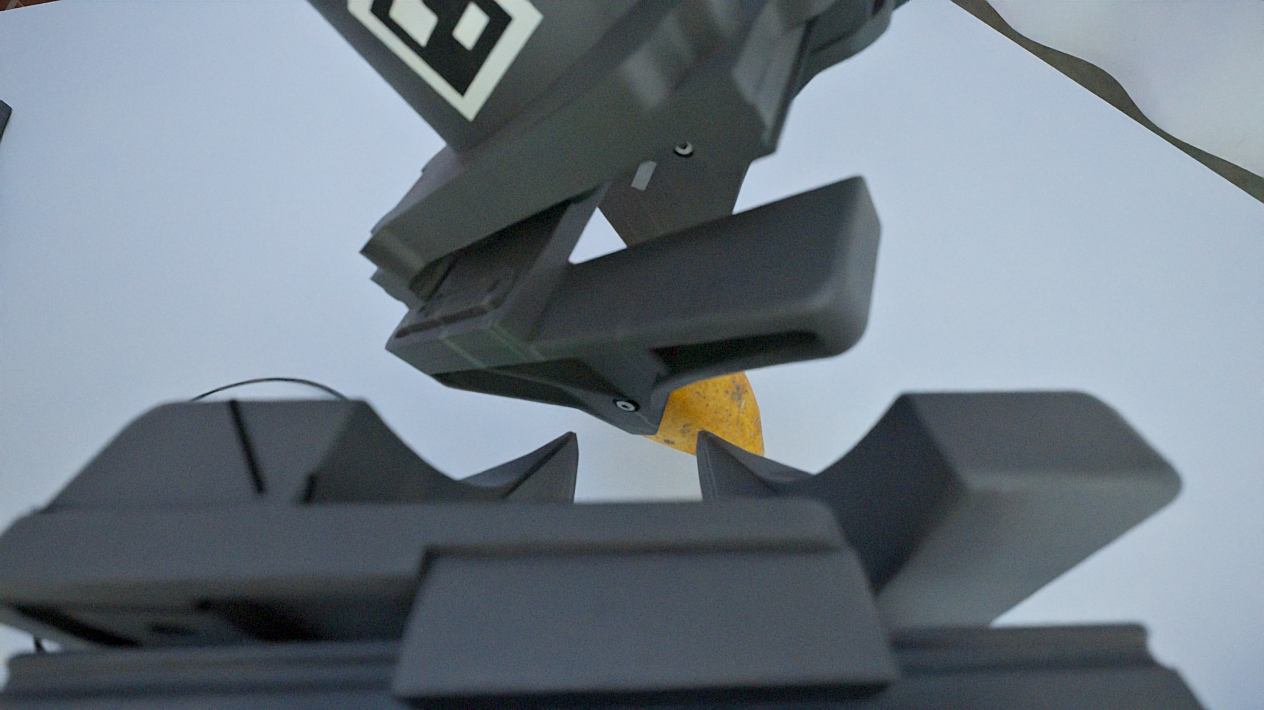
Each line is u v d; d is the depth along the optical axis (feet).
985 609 0.180
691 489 0.702
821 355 0.174
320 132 1.140
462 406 0.775
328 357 0.826
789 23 0.166
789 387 0.782
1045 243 0.927
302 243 0.961
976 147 1.072
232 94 1.225
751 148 0.168
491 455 0.733
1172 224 0.946
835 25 0.209
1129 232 0.937
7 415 0.781
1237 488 0.689
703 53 0.169
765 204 0.200
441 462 0.729
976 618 0.187
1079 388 0.772
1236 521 0.667
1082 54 1.232
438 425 0.759
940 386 0.778
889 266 0.905
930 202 0.988
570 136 0.189
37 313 0.885
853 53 0.215
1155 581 0.631
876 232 0.188
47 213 1.018
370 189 1.037
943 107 1.147
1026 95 1.165
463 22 0.197
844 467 0.178
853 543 0.174
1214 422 0.739
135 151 1.117
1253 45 0.927
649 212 0.505
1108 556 0.647
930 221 0.961
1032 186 1.006
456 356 0.301
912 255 0.918
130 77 1.273
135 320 0.873
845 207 0.170
